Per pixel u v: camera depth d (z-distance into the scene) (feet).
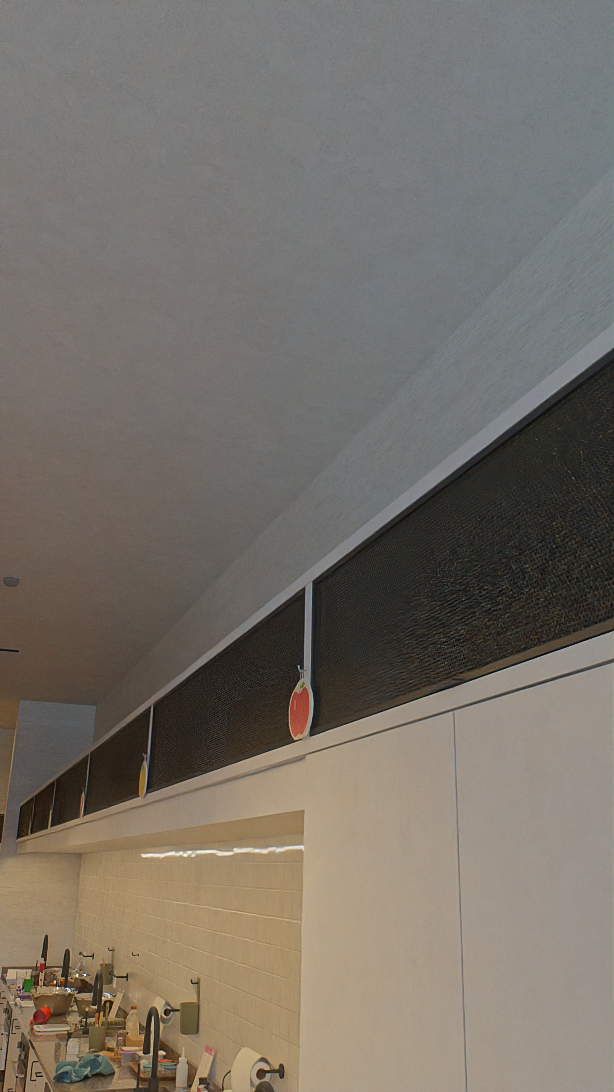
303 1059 5.425
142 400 11.422
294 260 8.749
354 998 4.894
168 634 22.281
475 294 9.200
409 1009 4.325
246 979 13.355
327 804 5.613
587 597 3.533
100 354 10.421
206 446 12.622
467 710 4.198
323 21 6.289
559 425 3.848
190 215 8.179
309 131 7.224
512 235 8.344
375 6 6.172
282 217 8.179
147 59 6.614
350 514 11.981
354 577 5.789
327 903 5.406
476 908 3.905
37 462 13.236
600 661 3.356
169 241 8.523
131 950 21.304
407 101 6.924
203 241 8.513
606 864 3.176
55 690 30.228
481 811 3.971
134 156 7.516
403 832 4.625
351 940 5.027
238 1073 11.866
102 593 19.465
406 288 9.130
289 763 6.572
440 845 4.261
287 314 9.598
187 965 16.509
